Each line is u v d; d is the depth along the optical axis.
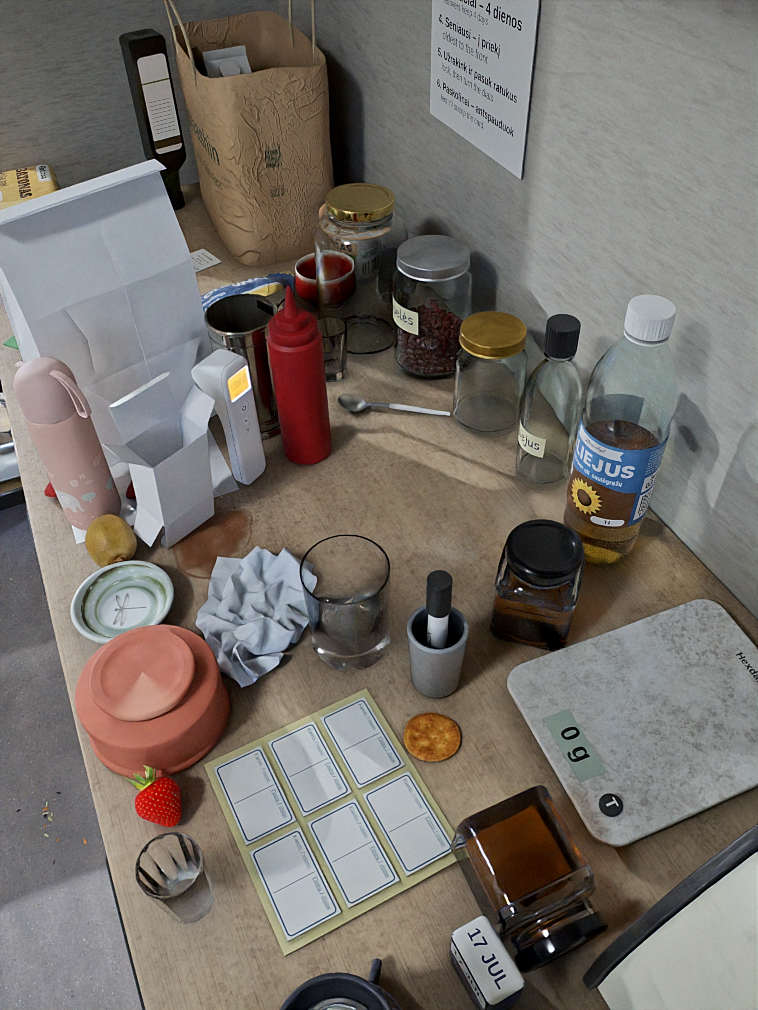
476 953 0.495
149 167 0.776
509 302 0.975
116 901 0.659
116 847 0.610
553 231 0.841
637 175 0.697
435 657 0.641
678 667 0.686
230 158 1.099
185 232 1.300
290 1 1.162
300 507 0.858
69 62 1.266
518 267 0.929
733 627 0.712
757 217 0.593
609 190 0.738
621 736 0.643
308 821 0.620
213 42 1.251
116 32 1.267
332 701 0.695
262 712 0.689
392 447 0.920
